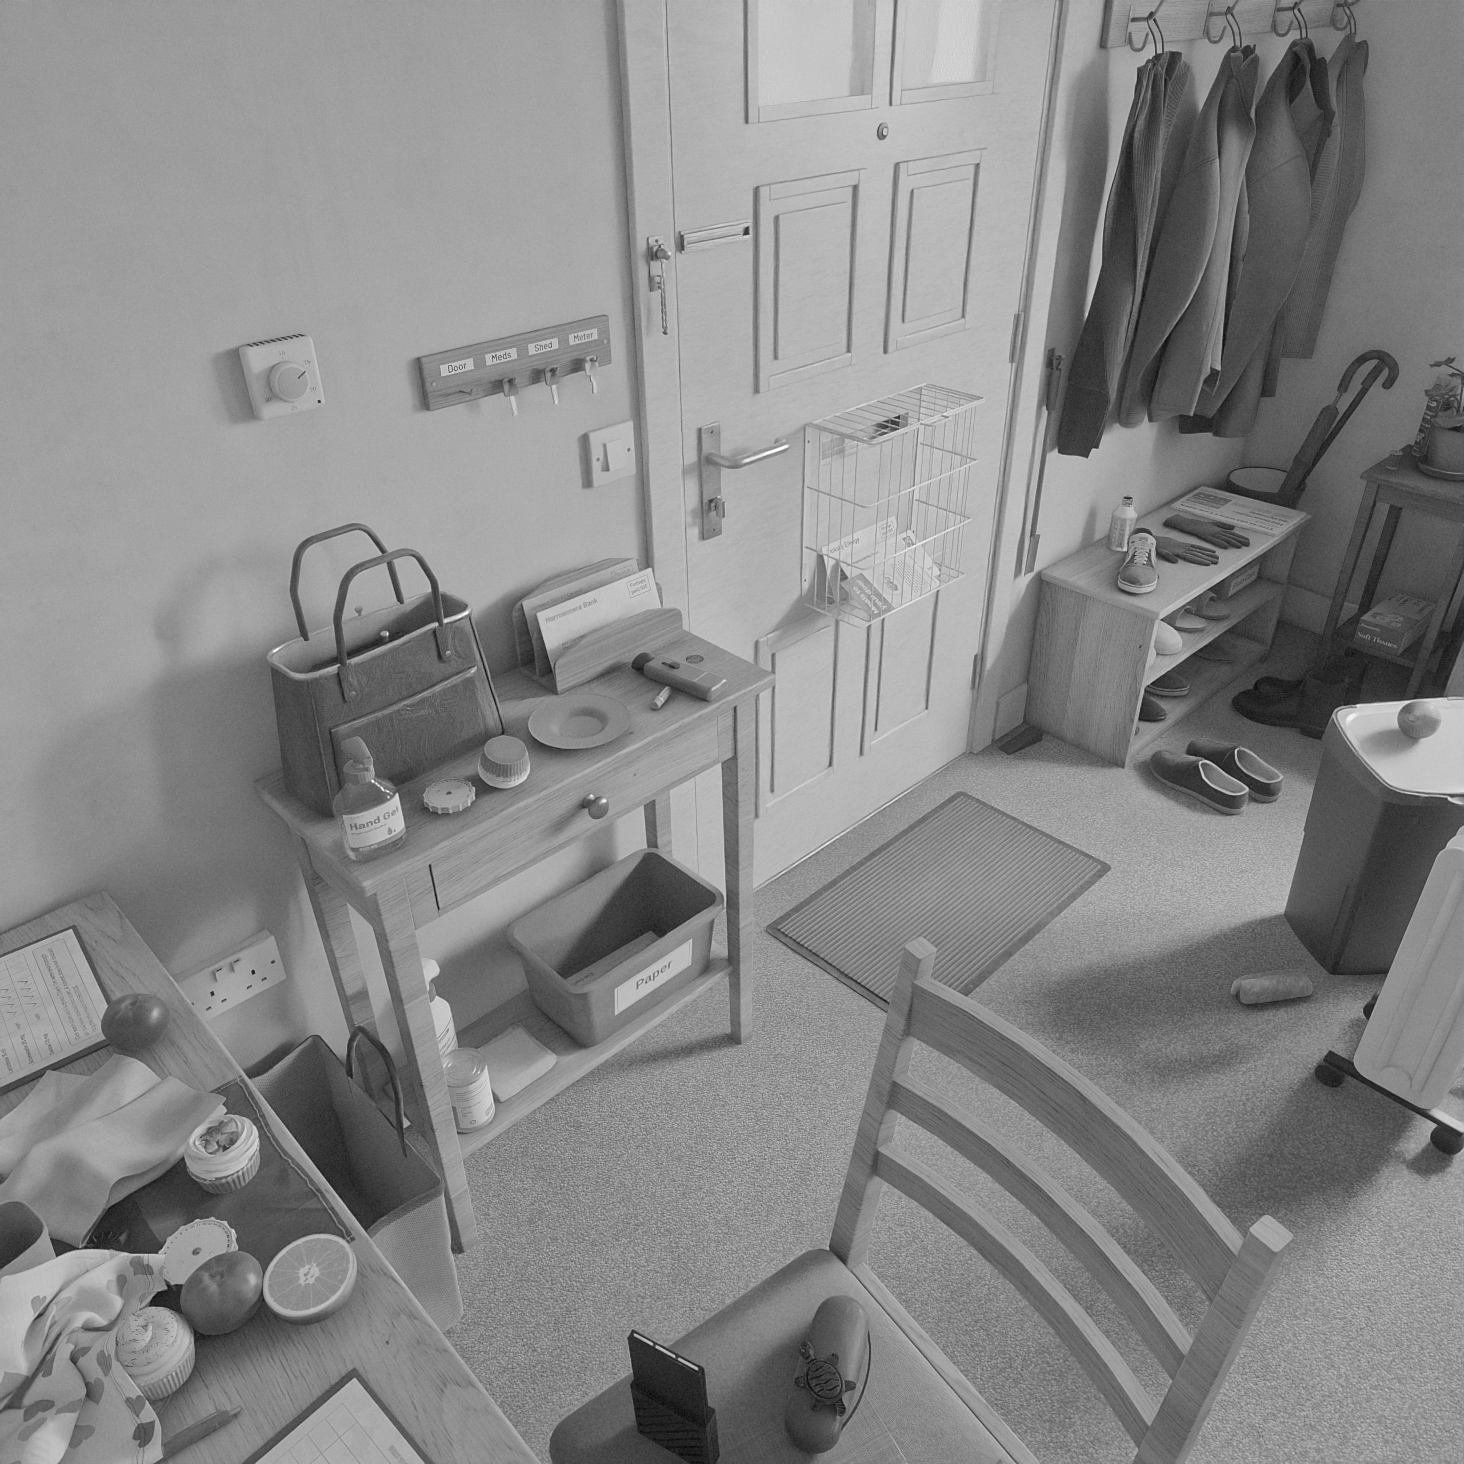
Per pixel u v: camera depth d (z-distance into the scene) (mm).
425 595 1569
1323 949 2314
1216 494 3223
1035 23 2071
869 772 2692
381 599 1605
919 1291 1774
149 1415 902
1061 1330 1120
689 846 2293
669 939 1915
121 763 1440
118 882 1500
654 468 1837
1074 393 2587
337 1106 1860
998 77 2052
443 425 1565
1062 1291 1119
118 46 1149
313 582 1524
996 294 2306
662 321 1718
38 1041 1248
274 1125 1156
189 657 1447
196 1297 947
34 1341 943
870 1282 1339
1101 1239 1055
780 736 2379
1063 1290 1120
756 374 1935
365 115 1337
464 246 1485
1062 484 2781
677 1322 1740
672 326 1749
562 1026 1954
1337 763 2194
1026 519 2728
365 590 1582
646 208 1634
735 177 1743
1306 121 2616
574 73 1495
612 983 1852
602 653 1751
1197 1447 1581
